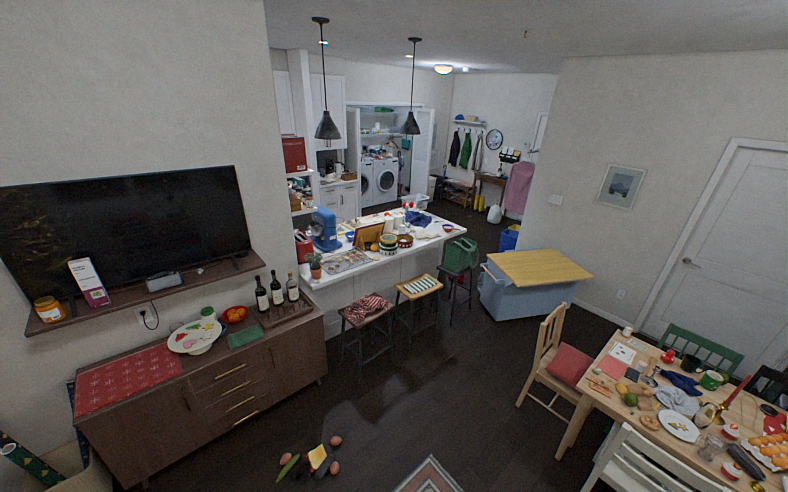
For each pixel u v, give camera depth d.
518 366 2.900
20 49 1.199
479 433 2.304
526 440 2.275
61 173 1.395
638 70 2.795
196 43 1.533
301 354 2.249
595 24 1.809
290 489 1.922
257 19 1.660
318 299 2.810
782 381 1.856
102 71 1.361
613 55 2.899
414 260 3.557
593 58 3.021
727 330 2.882
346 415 2.376
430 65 5.080
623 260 3.312
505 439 2.274
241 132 1.813
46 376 1.637
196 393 1.805
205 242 1.781
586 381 1.870
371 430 2.282
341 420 2.338
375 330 3.234
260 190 2.013
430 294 3.865
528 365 2.918
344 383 2.633
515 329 3.363
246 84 1.739
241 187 1.928
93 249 1.463
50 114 1.309
